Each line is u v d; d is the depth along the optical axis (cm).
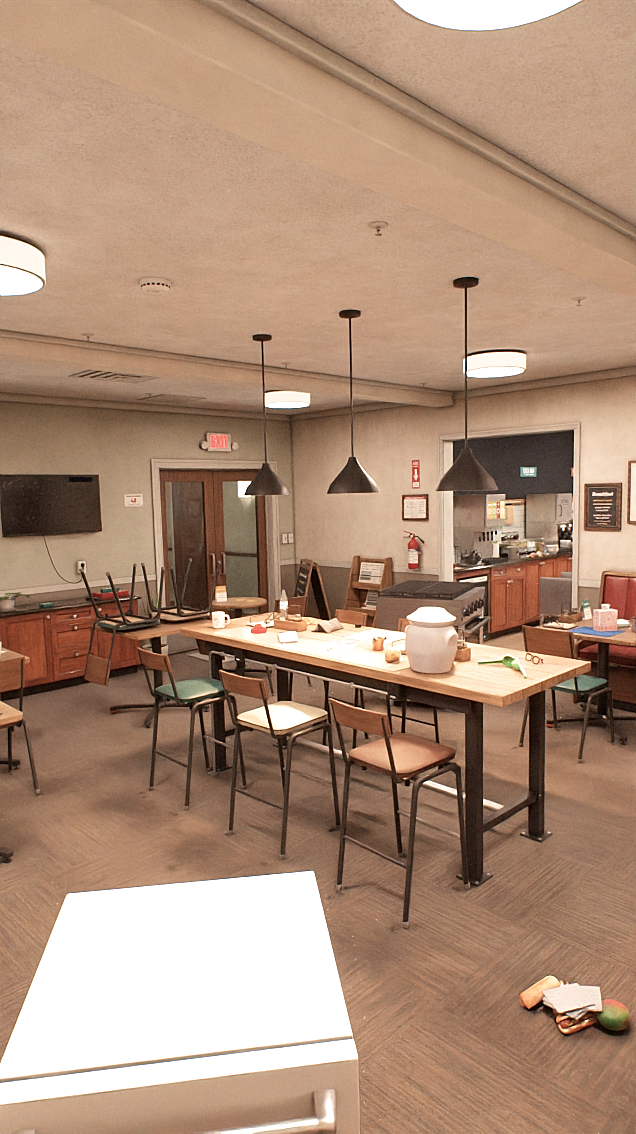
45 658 654.4
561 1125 200.0
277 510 884.0
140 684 683.0
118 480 735.0
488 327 434.1
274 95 152.6
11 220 250.5
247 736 528.5
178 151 203.4
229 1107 116.9
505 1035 233.4
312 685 664.6
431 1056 225.5
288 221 257.6
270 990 135.7
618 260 269.8
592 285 348.9
